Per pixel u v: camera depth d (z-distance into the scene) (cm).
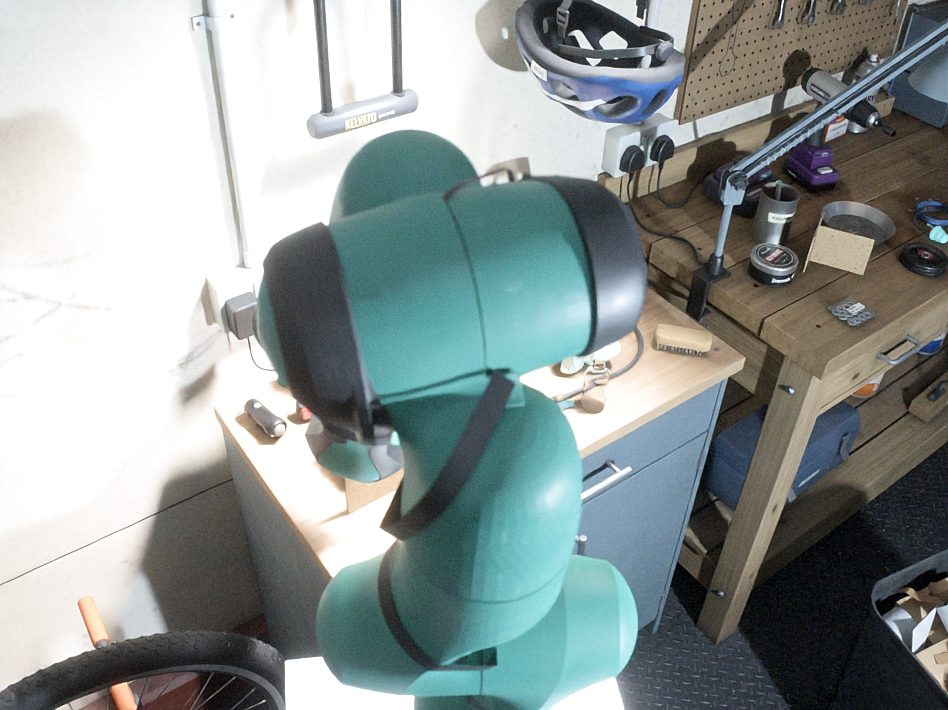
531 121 157.4
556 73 127.4
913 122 215.7
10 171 108.1
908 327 169.2
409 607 60.5
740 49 176.9
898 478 228.5
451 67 140.6
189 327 137.6
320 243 45.4
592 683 69.4
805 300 157.2
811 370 148.1
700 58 171.1
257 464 131.5
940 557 165.0
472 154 153.4
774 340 152.7
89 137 112.0
